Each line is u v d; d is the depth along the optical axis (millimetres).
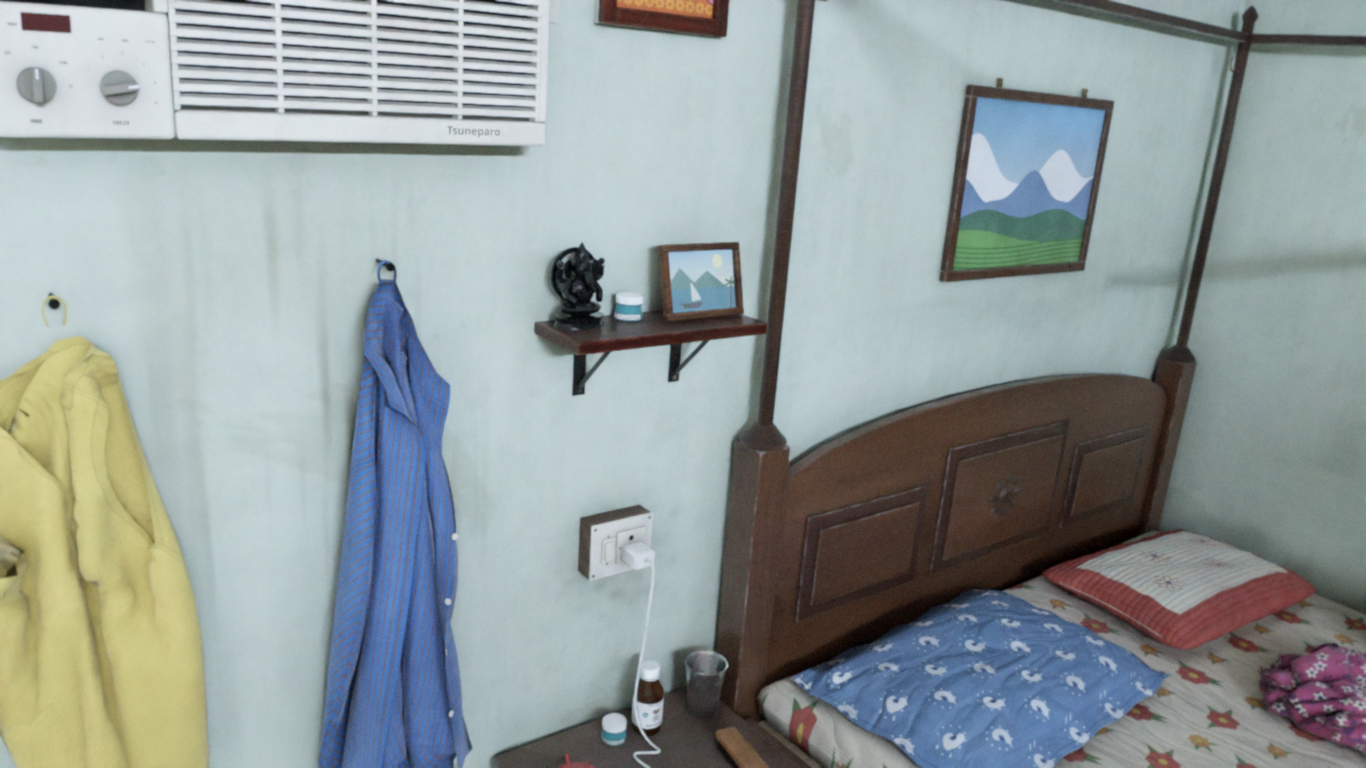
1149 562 2176
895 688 1676
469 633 1501
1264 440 2448
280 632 1315
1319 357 2320
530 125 1226
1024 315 2147
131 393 1122
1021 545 2286
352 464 1242
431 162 1260
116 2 974
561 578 1578
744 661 1771
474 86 1170
